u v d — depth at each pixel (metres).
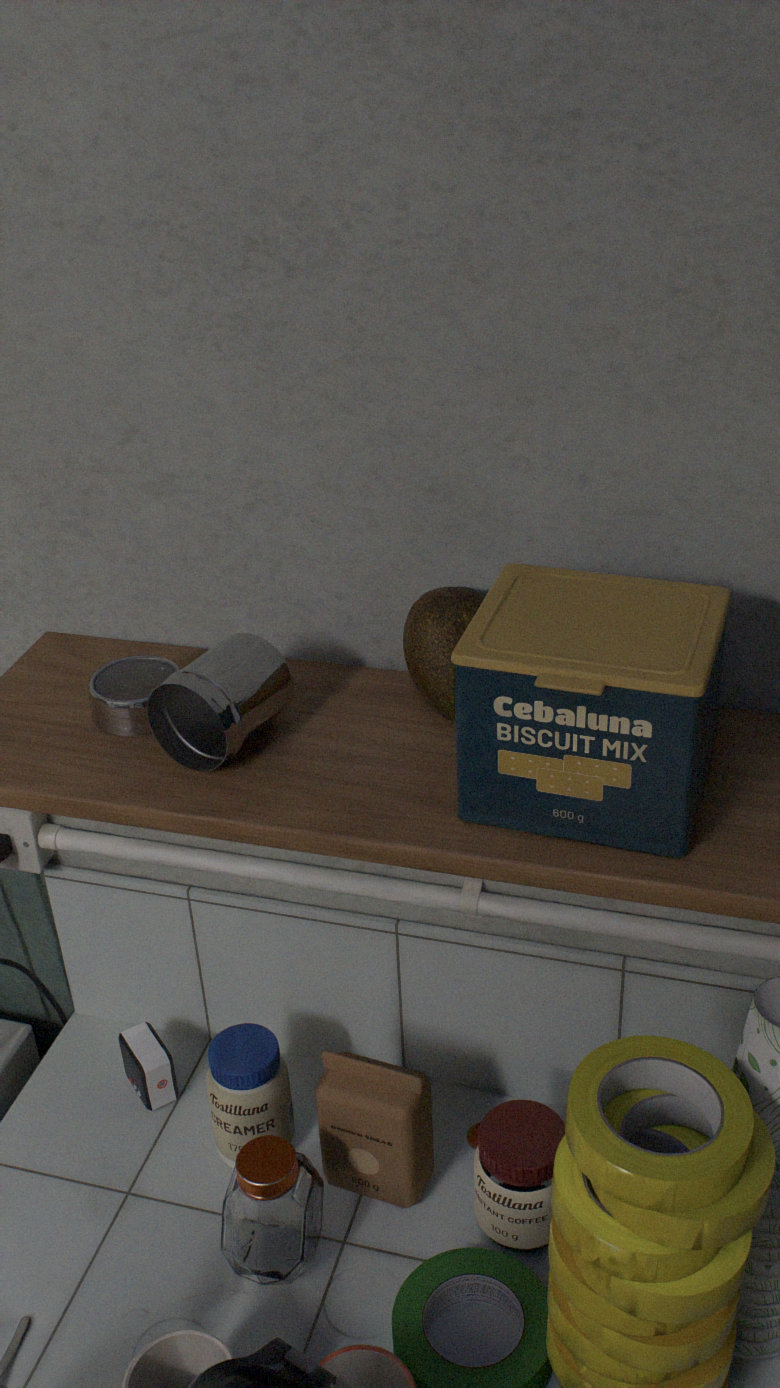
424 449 0.970
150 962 1.318
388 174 0.877
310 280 0.929
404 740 0.982
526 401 0.930
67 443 1.052
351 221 0.900
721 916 1.111
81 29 0.885
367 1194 1.174
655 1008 1.167
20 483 1.084
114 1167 1.224
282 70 0.862
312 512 1.023
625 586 0.896
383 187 0.883
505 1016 1.222
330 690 1.045
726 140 0.811
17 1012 1.437
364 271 0.915
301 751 0.976
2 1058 1.342
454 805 0.913
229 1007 1.320
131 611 1.119
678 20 0.786
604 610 0.869
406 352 0.936
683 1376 0.940
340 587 1.050
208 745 0.983
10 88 0.918
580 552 0.978
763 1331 1.022
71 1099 1.294
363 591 1.046
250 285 0.943
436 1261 1.088
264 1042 1.183
